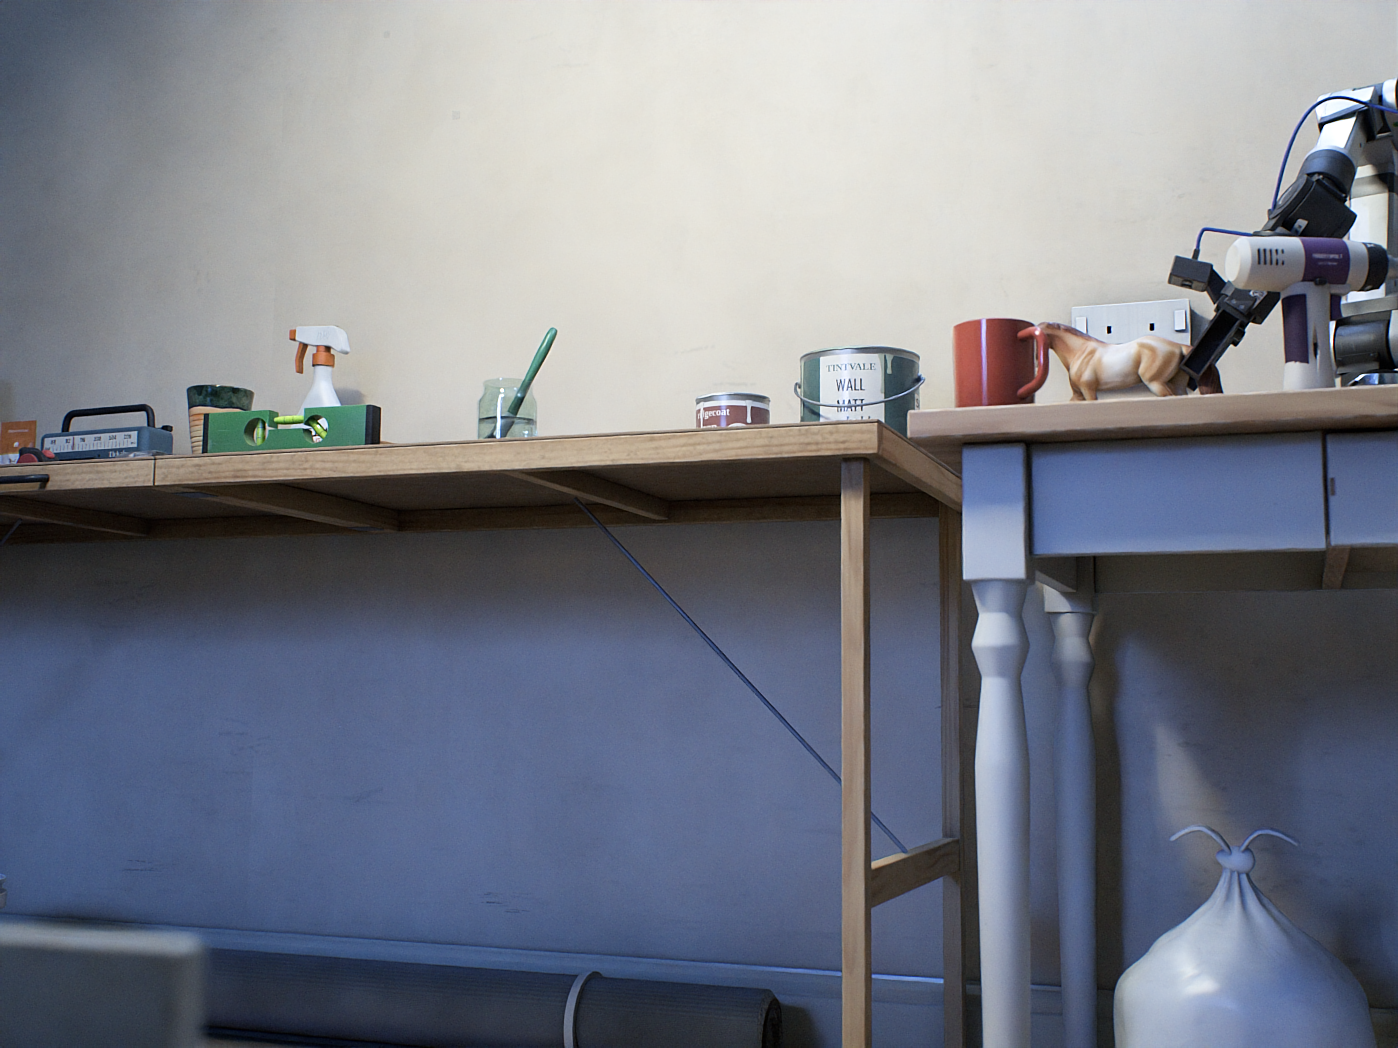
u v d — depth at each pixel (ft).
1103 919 6.834
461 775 7.959
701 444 5.672
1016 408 5.008
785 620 7.485
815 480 6.864
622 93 8.128
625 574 7.792
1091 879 6.549
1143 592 6.634
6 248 9.401
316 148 8.732
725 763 7.498
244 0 9.028
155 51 9.202
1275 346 6.886
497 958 7.713
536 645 7.907
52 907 8.703
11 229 9.406
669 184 7.973
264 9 8.972
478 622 8.033
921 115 7.566
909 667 7.257
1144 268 7.119
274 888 8.244
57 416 9.114
